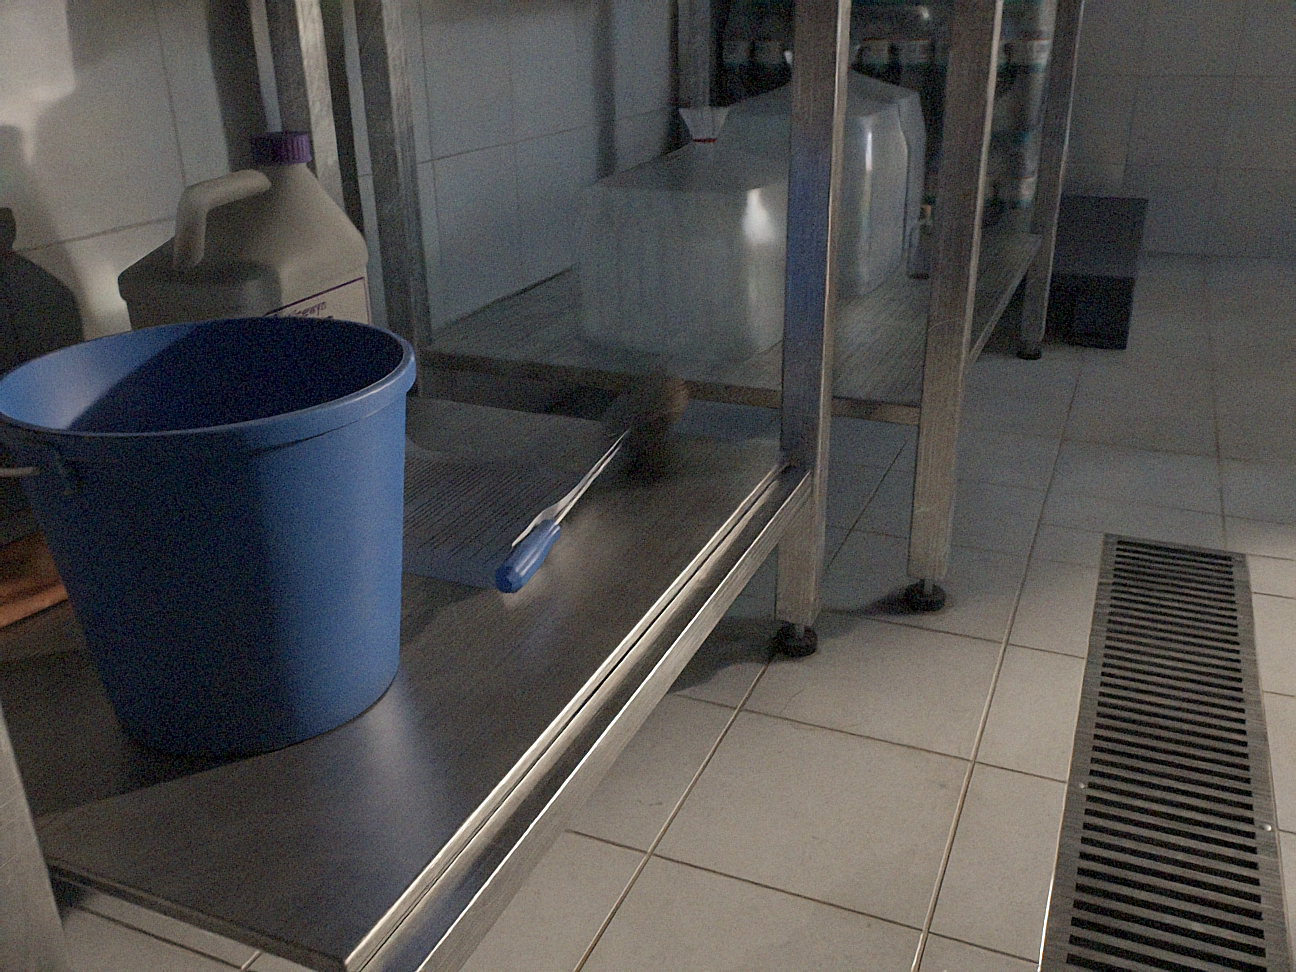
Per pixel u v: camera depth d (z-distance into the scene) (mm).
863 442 1659
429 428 1117
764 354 1306
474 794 598
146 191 1032
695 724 1018
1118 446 1629
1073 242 2302
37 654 735
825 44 902
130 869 550
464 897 546
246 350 730
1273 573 1266
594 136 1831
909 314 1462
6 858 290
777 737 998
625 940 784
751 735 1001
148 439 528
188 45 1053
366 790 602
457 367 1336
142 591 575
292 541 583
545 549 793
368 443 601
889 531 1380
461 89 1469
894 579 1266
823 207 949
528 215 1672
